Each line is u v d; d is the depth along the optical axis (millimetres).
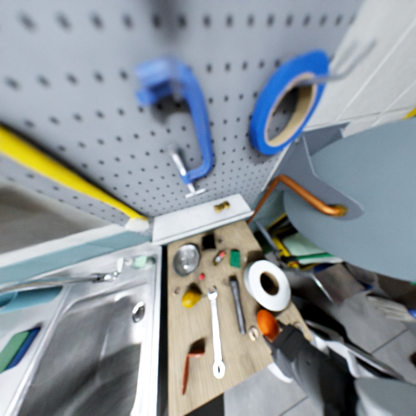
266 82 132
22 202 176
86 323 445
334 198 219
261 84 132
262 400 678
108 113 112
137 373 401
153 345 331
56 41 76
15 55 76
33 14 68
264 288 417
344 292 661
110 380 415
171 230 266
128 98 108
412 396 127
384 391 133
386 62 176
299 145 256
